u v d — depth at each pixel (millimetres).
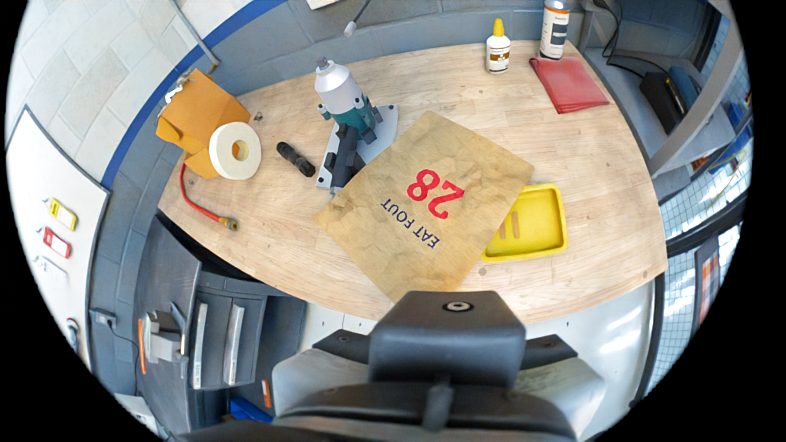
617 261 136
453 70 495
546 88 369
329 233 315
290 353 637
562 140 294
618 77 319
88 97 279
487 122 375
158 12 479
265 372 546
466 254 244
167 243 439
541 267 198
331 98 340
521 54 457
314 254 320
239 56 687
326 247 323
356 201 336
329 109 365
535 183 274
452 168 343
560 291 163
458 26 514
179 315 247
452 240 269
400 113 461
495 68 427
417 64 553
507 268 219
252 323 471
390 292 249
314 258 315
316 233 345
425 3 479
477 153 343
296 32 595
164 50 654
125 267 329
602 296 120
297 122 564
